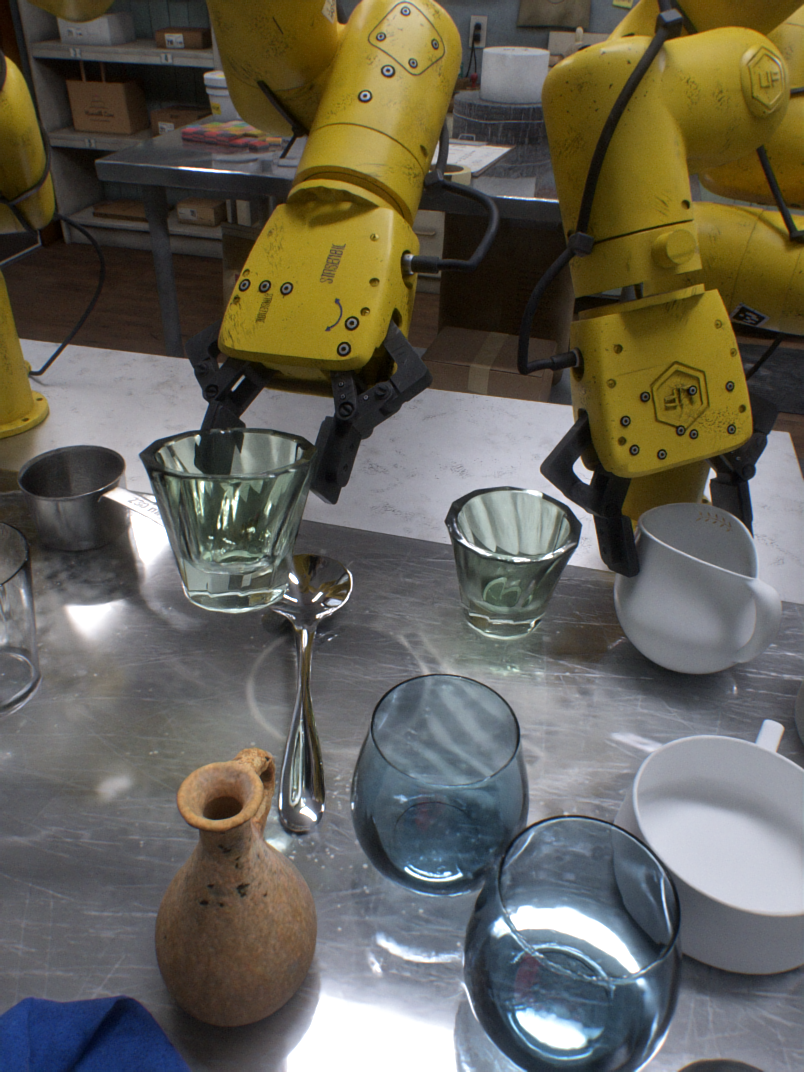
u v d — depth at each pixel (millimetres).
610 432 510
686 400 516
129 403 1098
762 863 445
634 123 472
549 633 597
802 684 534
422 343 3294
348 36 510
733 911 381
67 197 4150
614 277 495
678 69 479
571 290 2194
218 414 482
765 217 717
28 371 1110
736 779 476
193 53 3572
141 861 446
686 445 520
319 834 461
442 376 2083
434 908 428
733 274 718
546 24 3529
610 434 510
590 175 478
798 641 596
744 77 494
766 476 982
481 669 567
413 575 648
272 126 557
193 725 522
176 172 1721
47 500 633
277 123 553
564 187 504
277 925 360
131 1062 360
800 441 2715
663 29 463
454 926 420
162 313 1975
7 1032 355
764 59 499
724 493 562
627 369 505
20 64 3790
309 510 905
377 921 421
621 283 494
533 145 1966
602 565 837
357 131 481
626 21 601
